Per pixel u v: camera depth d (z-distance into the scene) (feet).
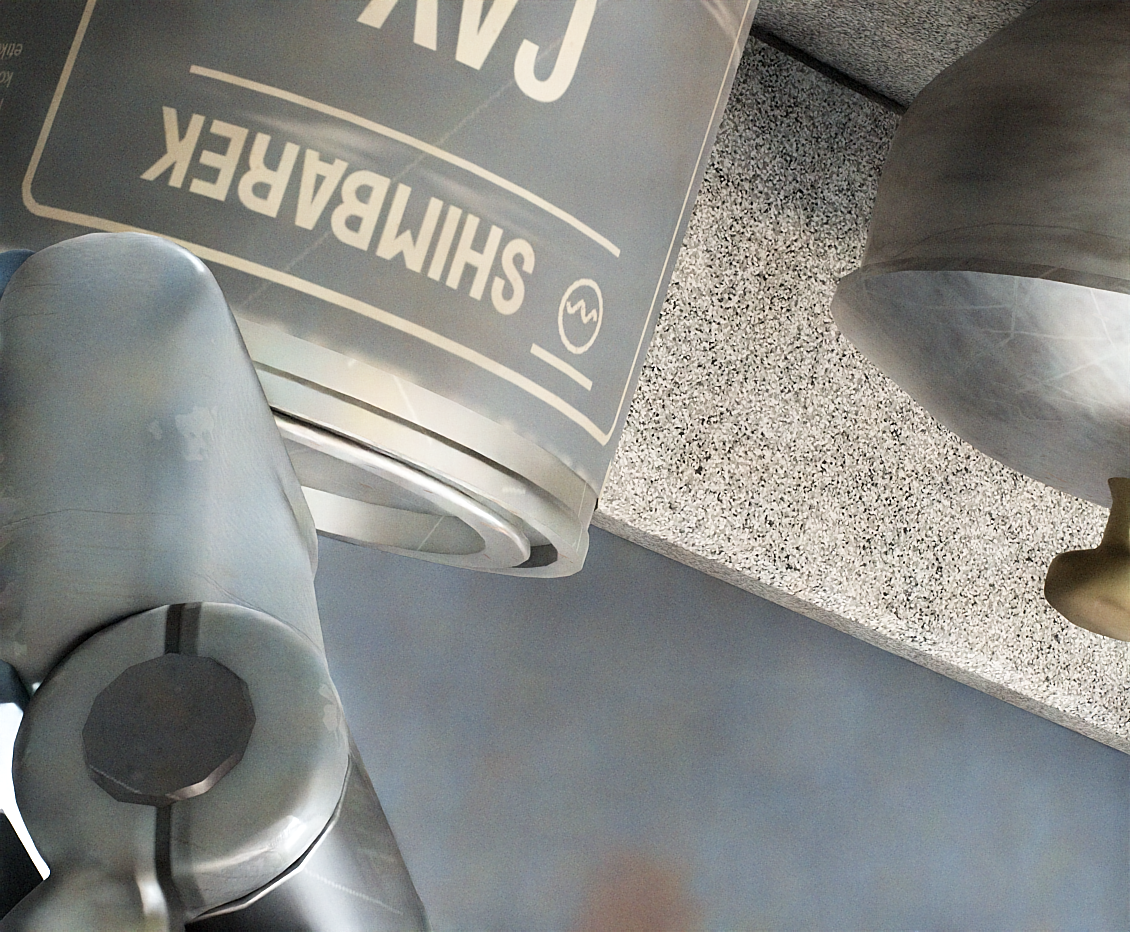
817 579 1.862
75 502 0.497
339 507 1.441
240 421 0.528
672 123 1.290
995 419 1.537
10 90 1.235
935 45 1.785
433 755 1.812
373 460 1.218
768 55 1.841
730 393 1.829
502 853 1.836
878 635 1.911
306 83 1.200
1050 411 1.495
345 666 1.782
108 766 0.461
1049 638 1.954
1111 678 1.980
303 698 0.465
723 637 1.915
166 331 0.516
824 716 1.955
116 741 0.464
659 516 1.805
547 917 1.852
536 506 1.250
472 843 1.826
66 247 0.531
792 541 1.853
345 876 0.475
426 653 1.809
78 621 0.483
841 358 1.870
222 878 0.454
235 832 0.453
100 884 0.454
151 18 1.213
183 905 0.456
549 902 1.853
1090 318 1.430
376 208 1.199
